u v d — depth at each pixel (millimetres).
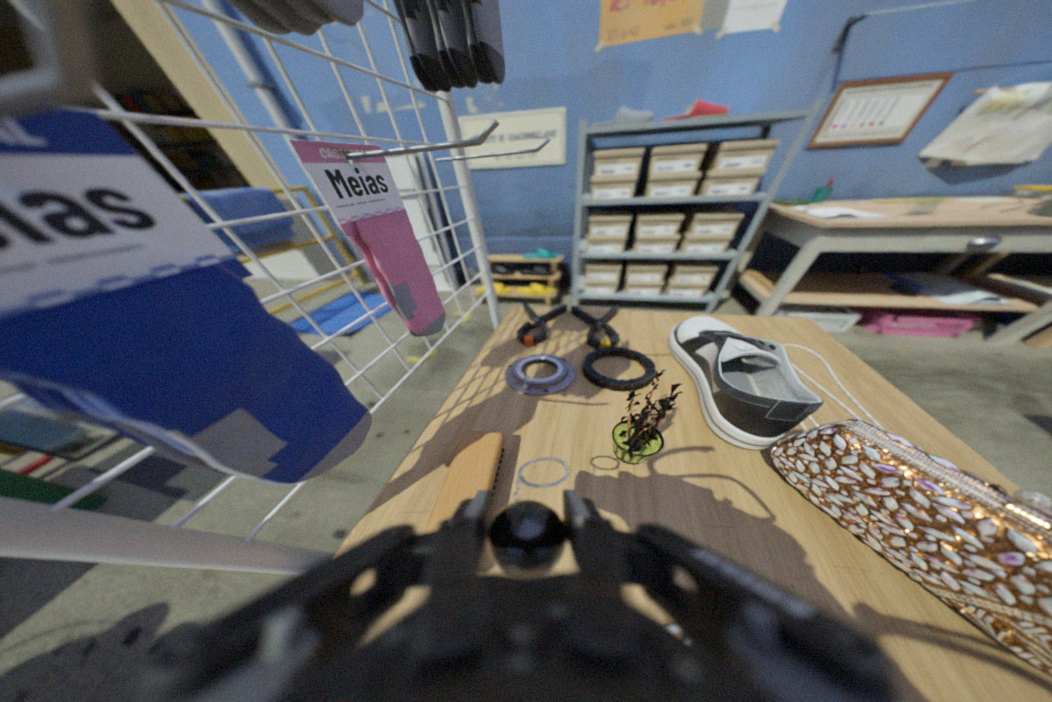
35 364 85
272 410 151
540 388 401
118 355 99
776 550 228
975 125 1246
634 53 1304
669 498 267
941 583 183
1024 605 155
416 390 1343
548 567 112
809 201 1544
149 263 109
